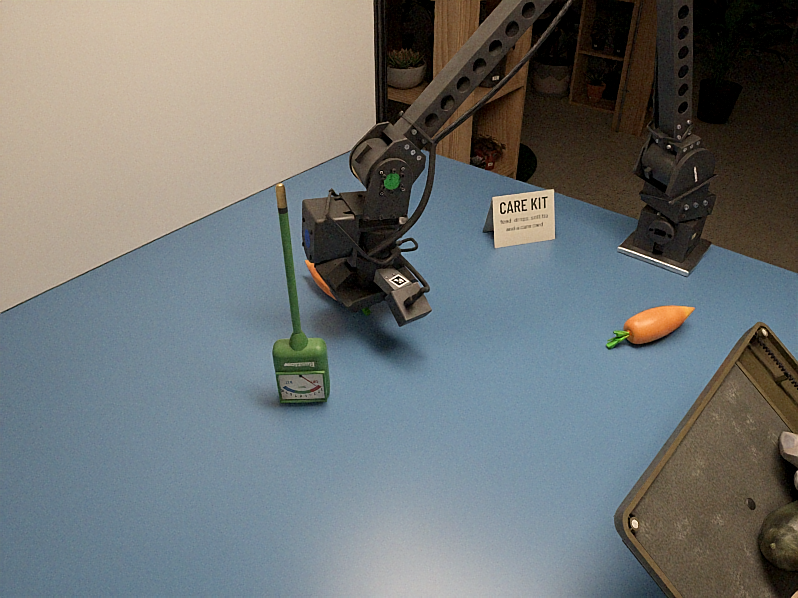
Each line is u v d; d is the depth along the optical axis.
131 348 0.837
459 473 0.673
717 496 0.539
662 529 0.502
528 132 3.770
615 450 0.697
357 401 0.759
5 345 0.840
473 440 0.710
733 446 0.577
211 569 0.580
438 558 0.591
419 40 5.541
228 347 0.839
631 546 0.483
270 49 1.102
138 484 0.658
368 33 1.277
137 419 0.733
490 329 0.871
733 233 2.807
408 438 0.712
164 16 0.926
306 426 0.727
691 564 0.497
